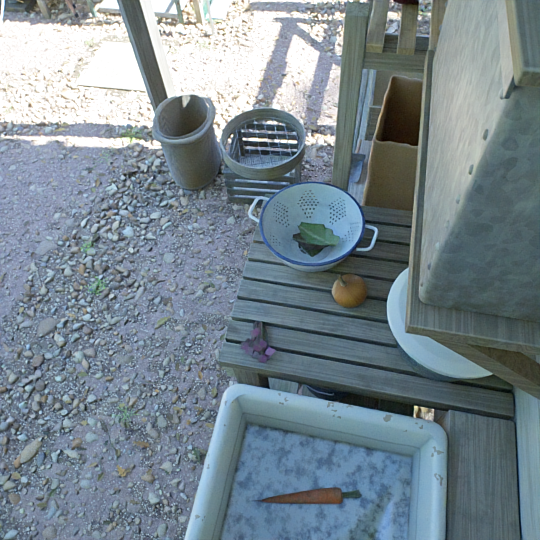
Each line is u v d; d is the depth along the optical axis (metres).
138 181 2.536
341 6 3.325
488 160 0.390
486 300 0.564
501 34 0.367
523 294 0.538
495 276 0.520
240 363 1.059
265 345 1.058
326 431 1.087
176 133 2.464
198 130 2.198
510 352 0.702
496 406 0.983
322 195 1.202
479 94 0.434
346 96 1.073
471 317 0.594
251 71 2.967
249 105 2.835
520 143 0.368
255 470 1.121
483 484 0.907
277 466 1.123
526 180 0.397
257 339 1.068
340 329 1.090
